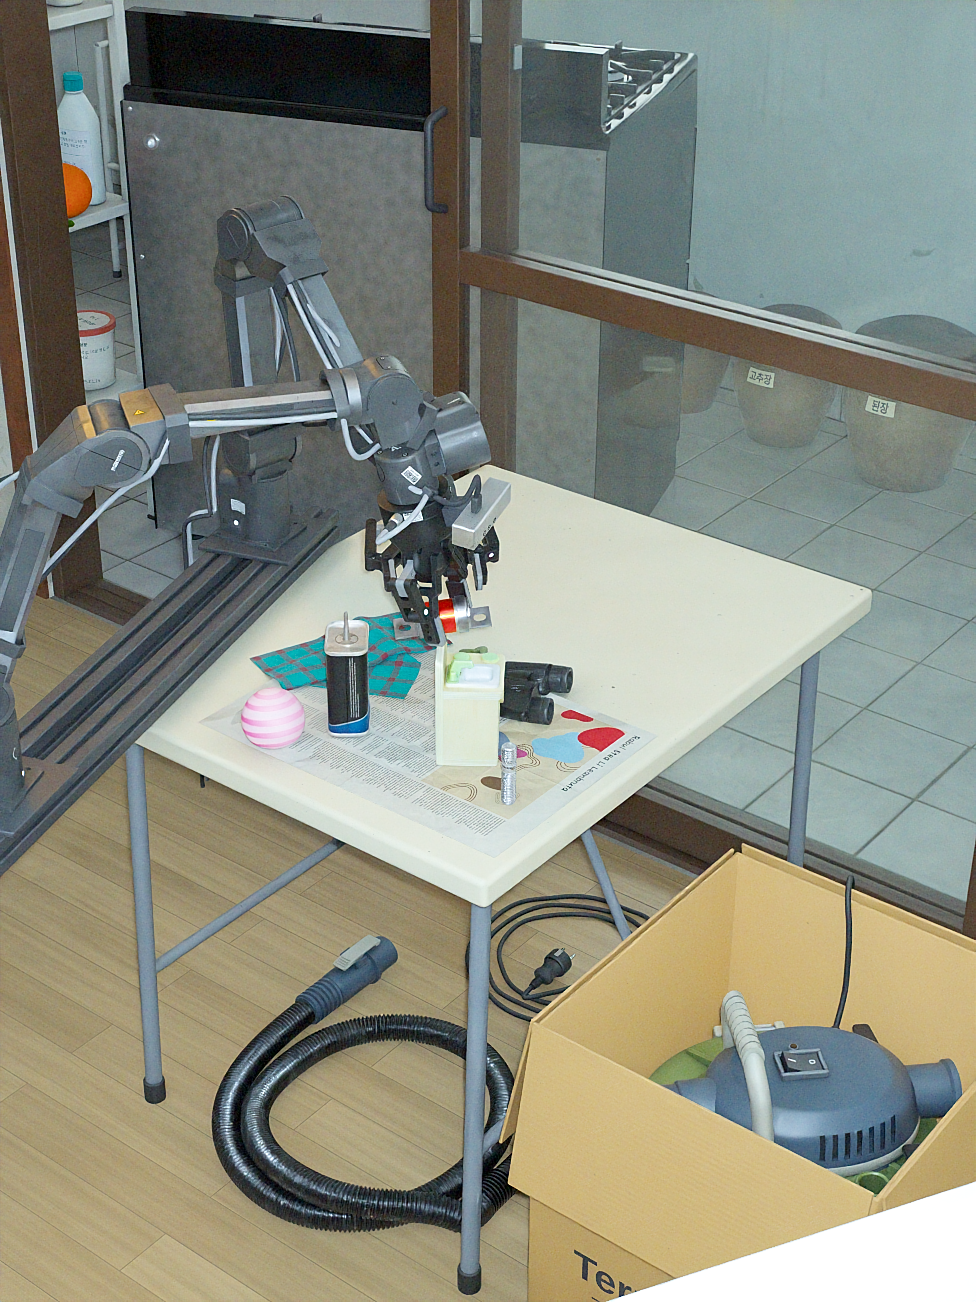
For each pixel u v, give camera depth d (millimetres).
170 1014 2810
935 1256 1318
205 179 3655
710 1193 2014
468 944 2938
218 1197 2511
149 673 2310
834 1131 2131
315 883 3075
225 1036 2771
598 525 2736
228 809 3246
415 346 3668
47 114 3462
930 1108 2206
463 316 2996
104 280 5398
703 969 2411
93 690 2284
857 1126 2137
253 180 3623
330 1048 2718
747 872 2391
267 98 3549
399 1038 2752
